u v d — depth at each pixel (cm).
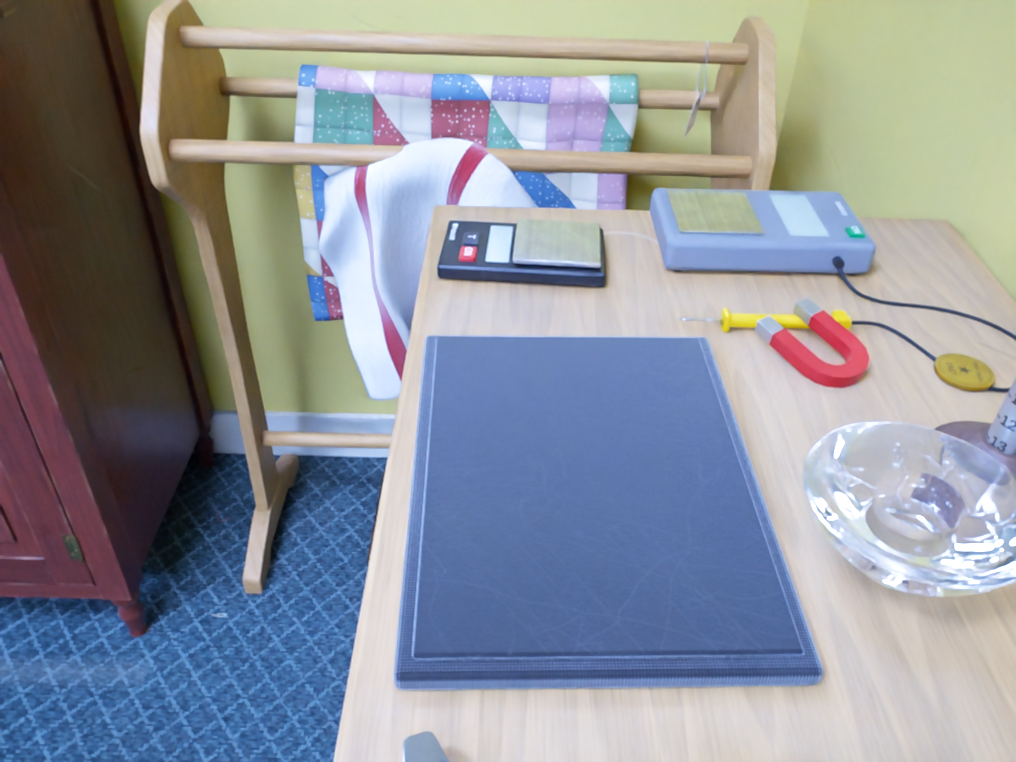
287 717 123.8
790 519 47.3
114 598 126.4
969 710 38.5
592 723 37.4
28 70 97.3
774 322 59.0
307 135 116.0
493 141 116.0
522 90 114.4
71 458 109.5
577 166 99.3
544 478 46.9
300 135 116.0
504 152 99.1
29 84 97.6
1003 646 41.2
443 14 118.4
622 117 114.9
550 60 122.1
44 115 100.9
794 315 61.1
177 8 100.2
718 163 99.4
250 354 132.4
